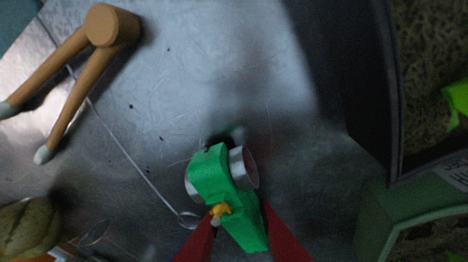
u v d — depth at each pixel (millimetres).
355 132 102
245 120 119
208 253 91
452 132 64
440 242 111
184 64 103
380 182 126
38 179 186
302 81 103
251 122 119
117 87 114
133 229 208
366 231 141
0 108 106
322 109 110
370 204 126
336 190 144
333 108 109
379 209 112
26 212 155
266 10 85
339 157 127
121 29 78
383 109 63
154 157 142
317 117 113
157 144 135
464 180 90
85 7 86
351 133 109
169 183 156
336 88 103
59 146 148
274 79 104
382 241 110
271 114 115
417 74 54
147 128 128
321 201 152
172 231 198
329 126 116
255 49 96
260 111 115
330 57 94
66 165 161
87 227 231
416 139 67
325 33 85
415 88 56
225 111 117
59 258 216
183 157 139
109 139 137
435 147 66
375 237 122
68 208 210
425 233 108
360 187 141
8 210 148
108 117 126
